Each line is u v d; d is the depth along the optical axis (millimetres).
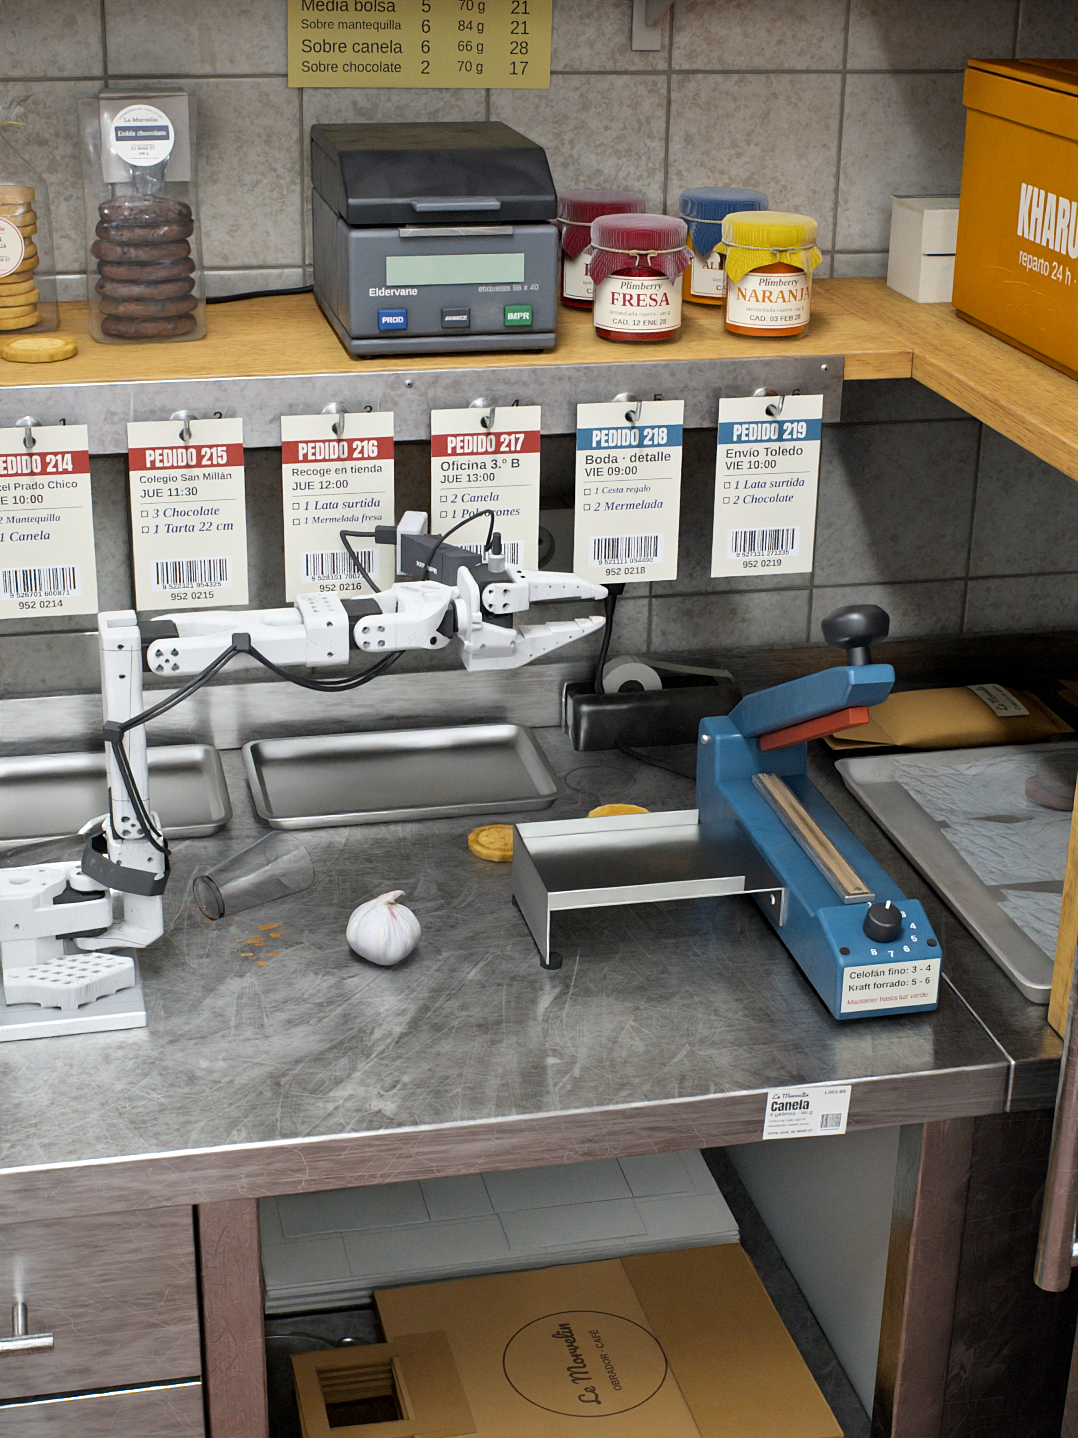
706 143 1805
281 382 1522
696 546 1939
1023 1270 1559
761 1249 1860
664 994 1515
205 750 1860
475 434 1551
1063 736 1953
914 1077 1424
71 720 1856
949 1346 1558
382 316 1540
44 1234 1351
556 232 1550
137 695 1420
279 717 1896
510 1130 1372
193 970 1536
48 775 1836
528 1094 1393
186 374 1513
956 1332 1568
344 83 1722
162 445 1506
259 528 1847
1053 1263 1333
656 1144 1400
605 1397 1627
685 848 1614
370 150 1550
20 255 1598
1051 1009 1477
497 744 1913
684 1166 1922
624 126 1786
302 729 1905
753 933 1599
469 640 1470
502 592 1455
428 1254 1799
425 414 1553
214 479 1522
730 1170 1969
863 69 1811
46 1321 1375
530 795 1815
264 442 1536
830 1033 1469
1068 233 1519
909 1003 1480
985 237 1653
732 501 1613
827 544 1966
